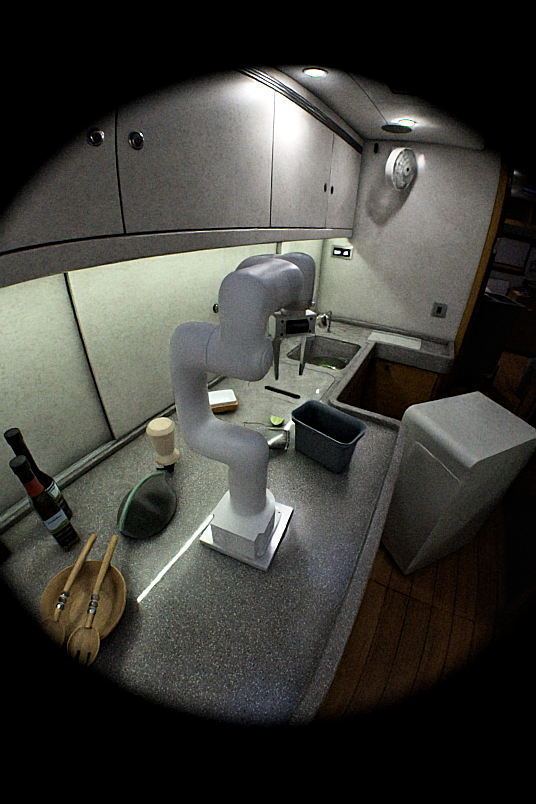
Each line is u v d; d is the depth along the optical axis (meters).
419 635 1.206
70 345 0.707
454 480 1.067
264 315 0.394
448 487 1.099
